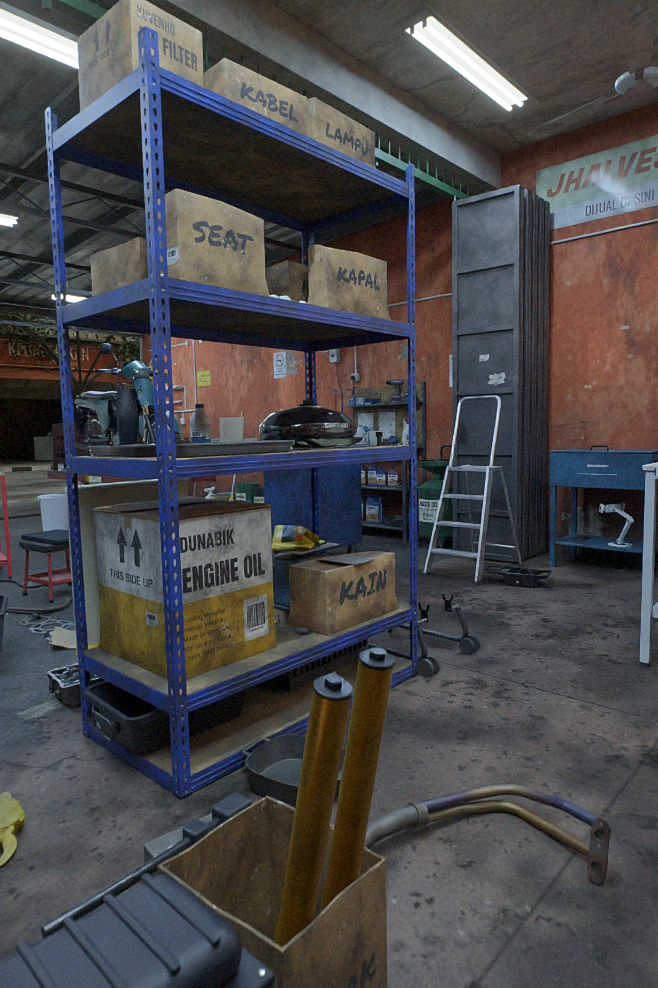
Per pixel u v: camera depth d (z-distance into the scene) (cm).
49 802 181.4
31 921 136.5
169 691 180.2
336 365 673.8
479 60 384.3
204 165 224.9
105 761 203.9
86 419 675.0
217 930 75.5
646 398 469.5
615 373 482.9
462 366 500.4
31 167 455.6
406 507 586.7
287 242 663.7
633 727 219.3
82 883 148.1
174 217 177.8
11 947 129.5
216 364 815.4
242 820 110.5
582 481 449.7
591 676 264.9
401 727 223.4
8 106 385.8
